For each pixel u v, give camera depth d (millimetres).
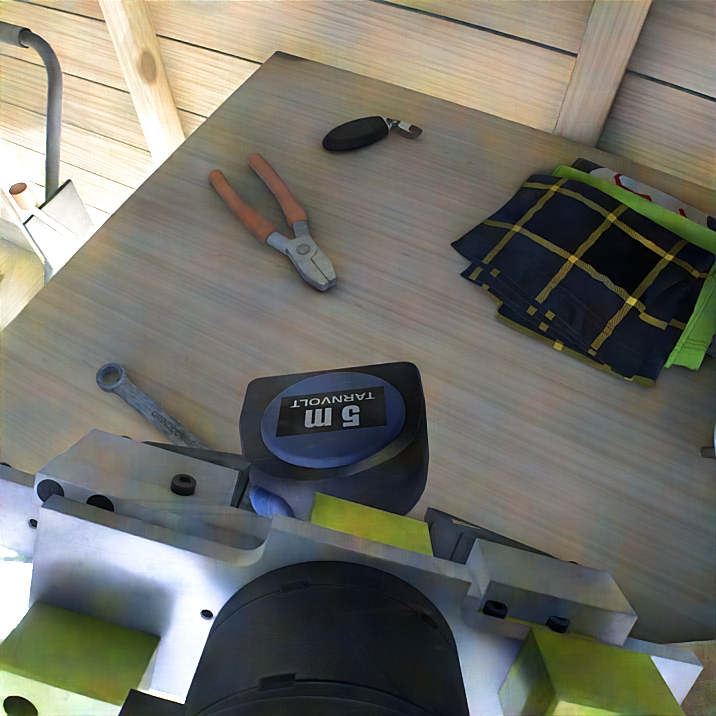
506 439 412
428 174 547
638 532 377
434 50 619
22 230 1475
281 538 121
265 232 492
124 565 124
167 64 823
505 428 416
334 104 601
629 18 464
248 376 439
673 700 114
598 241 471
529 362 443
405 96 608
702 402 425
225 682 96
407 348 450
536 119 628
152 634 129
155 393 432
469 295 475
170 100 869
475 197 531
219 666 102
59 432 416
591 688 111
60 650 117
